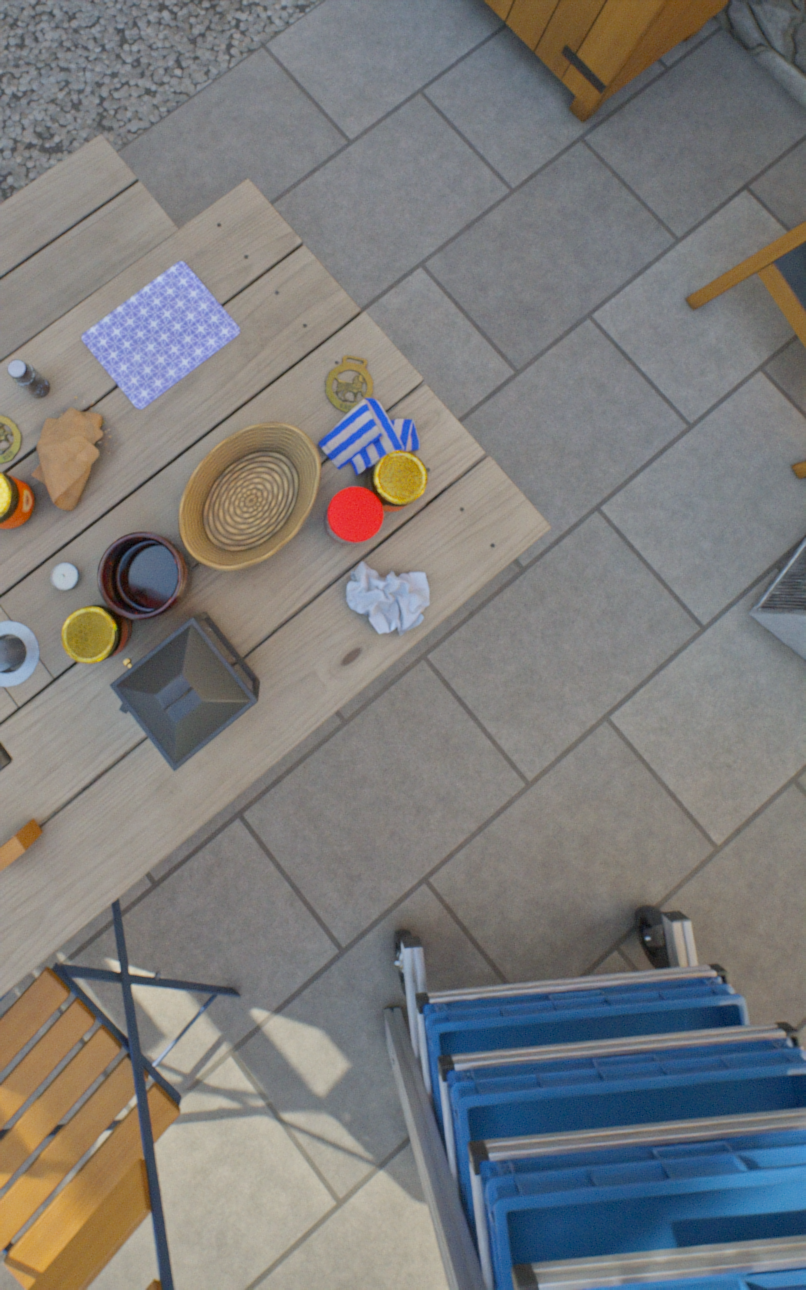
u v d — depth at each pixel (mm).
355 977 1625
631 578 1759
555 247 1891
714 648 1734
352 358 1065
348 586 1003
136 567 1015
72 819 971
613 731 1705
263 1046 1604
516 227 1899
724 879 1655
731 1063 1137
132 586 1011
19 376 966
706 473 1798
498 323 1859
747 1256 809
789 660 1729
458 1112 1101
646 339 1852
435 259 1886
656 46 1761
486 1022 1287
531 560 1766
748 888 1652
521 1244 969
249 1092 1590
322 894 1652
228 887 1654
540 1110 1158
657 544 1772
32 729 989
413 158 1930
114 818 971
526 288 1873
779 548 1770
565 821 1675
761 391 1830
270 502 1031
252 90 1962
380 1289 1533
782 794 1683
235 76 1968
